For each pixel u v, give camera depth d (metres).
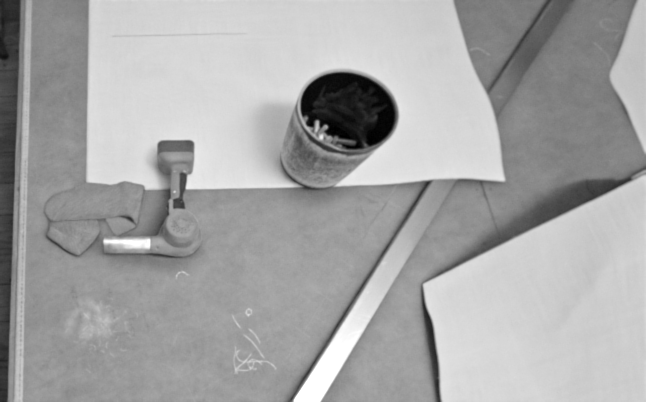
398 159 0.960
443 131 0.968
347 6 1.093
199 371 0.830
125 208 0.917
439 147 0.953
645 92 1.002
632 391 0.754
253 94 1.016
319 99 0.876
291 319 0.858
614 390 0.755
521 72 1.006
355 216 0.922
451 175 0.927
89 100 1.015
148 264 0.894
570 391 0.754
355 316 0.840
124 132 0.988
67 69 1.044
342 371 0.827
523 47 1.026
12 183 1.879
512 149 0.967
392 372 0.825
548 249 0.794
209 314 0.862
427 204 0.909
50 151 0.976
